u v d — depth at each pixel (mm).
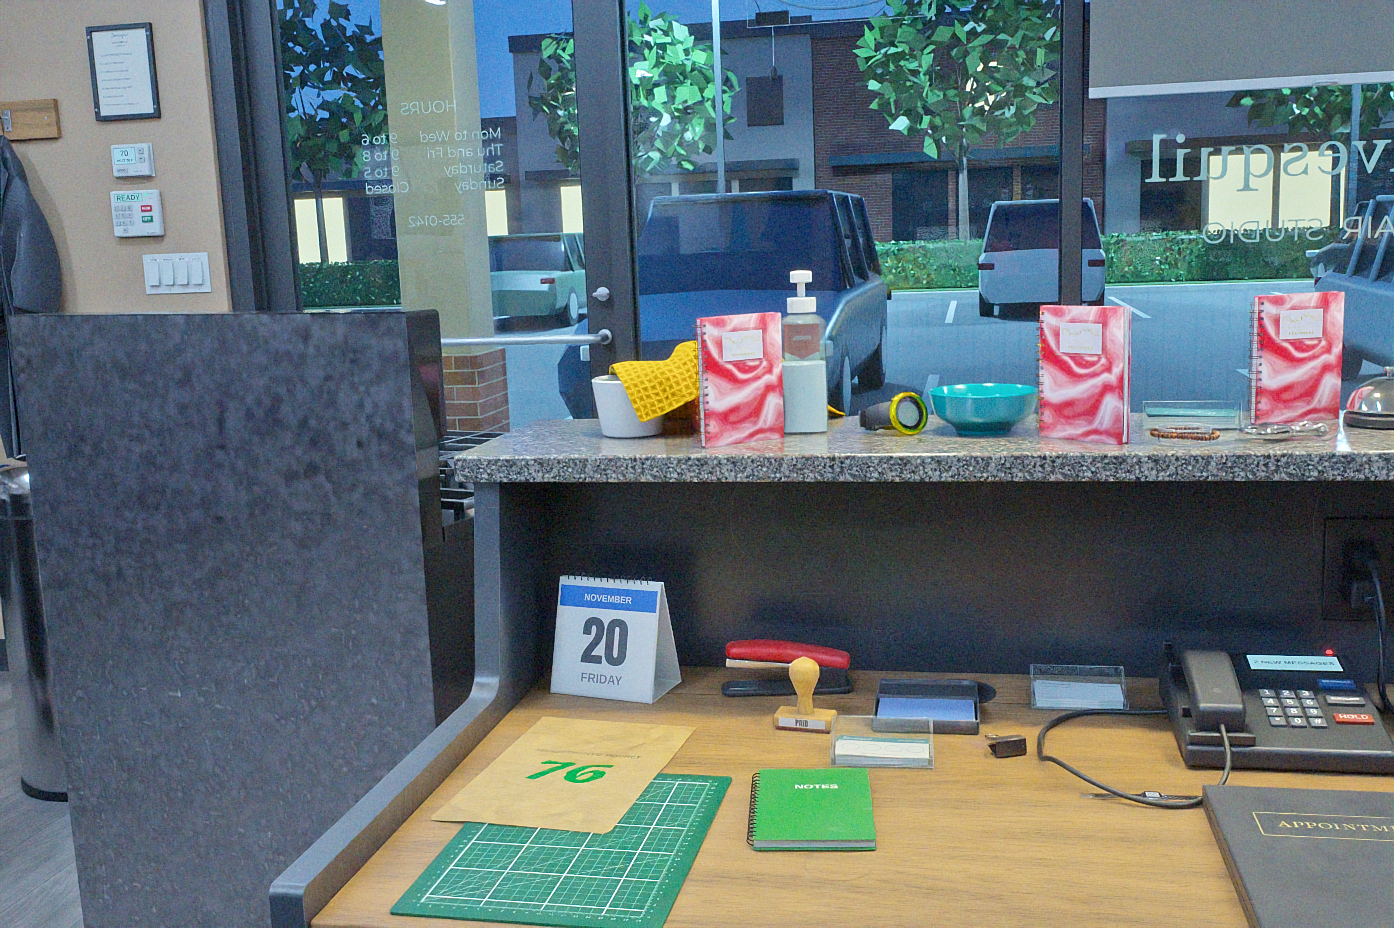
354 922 1070
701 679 1620
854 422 1630
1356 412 1455
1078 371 1421
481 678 1510
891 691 1538
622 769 1347
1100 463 1359
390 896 1110
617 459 1456
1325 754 1273
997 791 1269
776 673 1631
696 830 1205
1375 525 1485
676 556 1651
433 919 1070
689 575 1652
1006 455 1376
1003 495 1562
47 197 4031
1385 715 1422
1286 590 1520
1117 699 1462
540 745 1425
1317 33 3305
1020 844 1160
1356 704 1340
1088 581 1561
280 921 1073
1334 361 1500
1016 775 1304
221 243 3951
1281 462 1326
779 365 1514
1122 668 1570
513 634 1551
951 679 1581
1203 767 1306
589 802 1271
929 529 1586
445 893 1106
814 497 1605
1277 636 1531
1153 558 1542
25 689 3252
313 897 1082
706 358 1465
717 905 1075
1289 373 1492
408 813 1263
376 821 1195
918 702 1470
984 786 1282
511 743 1437
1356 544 1479
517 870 1142
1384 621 1414
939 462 1390
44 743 3259
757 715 1492
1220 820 1145
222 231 3954
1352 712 1331
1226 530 1521
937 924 1033
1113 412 1395
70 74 3949
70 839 3064
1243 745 1291
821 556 1616
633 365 1571
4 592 3234
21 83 3984
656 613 1551
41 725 3252
